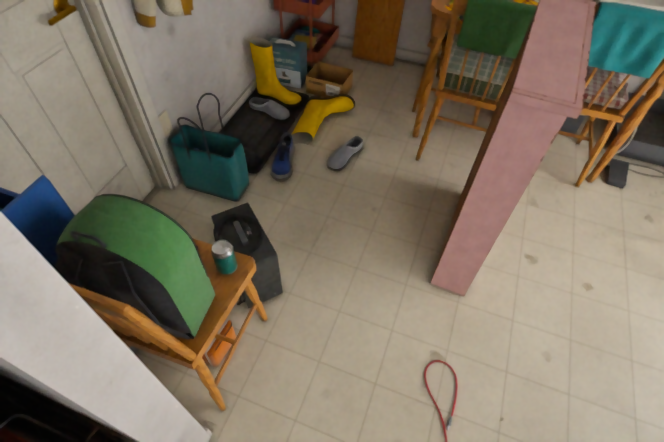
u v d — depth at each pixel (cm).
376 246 197.7
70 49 148.7
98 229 93.0
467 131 250.0
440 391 157.4
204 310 122.8
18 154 142.2
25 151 144.6
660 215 212.1
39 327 59.8
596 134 250.1
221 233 164.0
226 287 132.4
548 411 153.6
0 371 93.7
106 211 96.0
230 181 200.9
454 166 231.5
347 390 157.1
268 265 160.5
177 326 115.7
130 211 96.8
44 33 138.1
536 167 120.9
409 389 157.7
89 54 156.7
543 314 177.5
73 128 159.9
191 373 160.1
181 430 119.9
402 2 262.1
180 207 210.5
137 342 121.0
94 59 159.4
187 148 193.5
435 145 241.9
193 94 210.7
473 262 162.9
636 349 168.6
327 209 211.2
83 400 74.1
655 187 224.0
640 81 252.0
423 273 189.0
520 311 178.2
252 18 242.3
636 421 152.0
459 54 202.3
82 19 149.6
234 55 235.9
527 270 190.8
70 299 63.9
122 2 153.4
